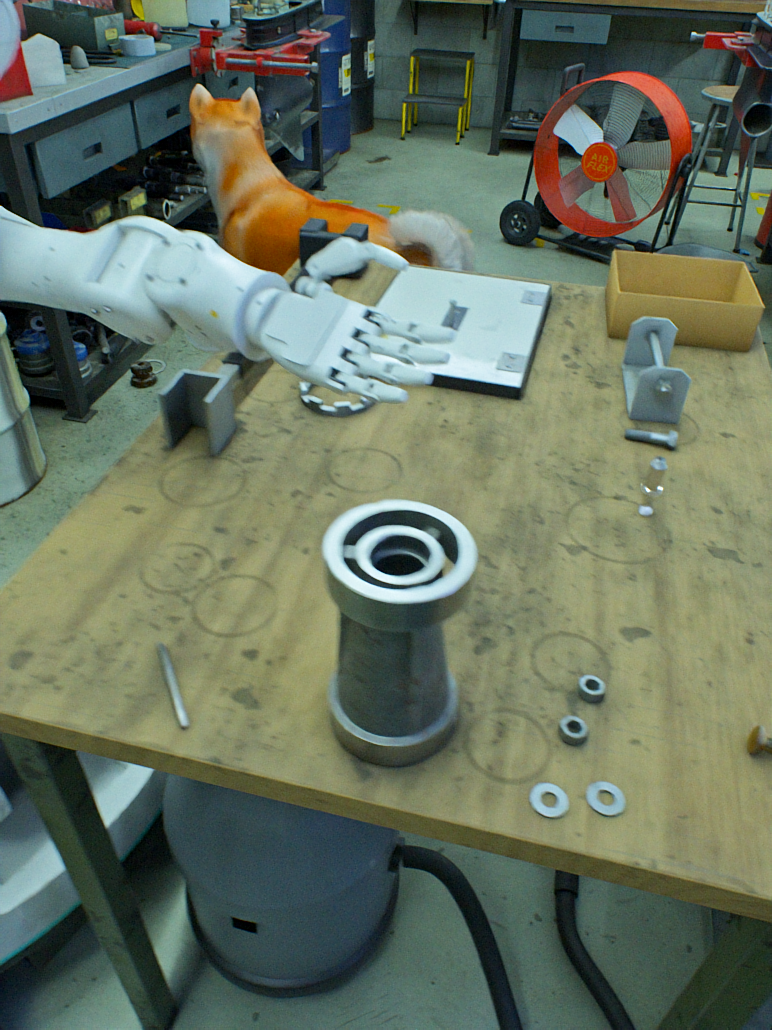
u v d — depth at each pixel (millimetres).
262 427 933
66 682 632
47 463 2293
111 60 2401
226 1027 1184
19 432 2101
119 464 868
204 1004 1207
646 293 1259
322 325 655
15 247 805
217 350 744
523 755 590
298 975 1150
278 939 1067
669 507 832
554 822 549
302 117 4040
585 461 895
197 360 2810
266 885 986
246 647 666
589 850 533
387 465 879
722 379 1054
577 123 3512
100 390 2630
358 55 5081
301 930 1056
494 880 1369
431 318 1138
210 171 2265
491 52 5306
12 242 810
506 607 711
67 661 649
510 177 4674
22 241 804
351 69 5105
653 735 607
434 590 474
